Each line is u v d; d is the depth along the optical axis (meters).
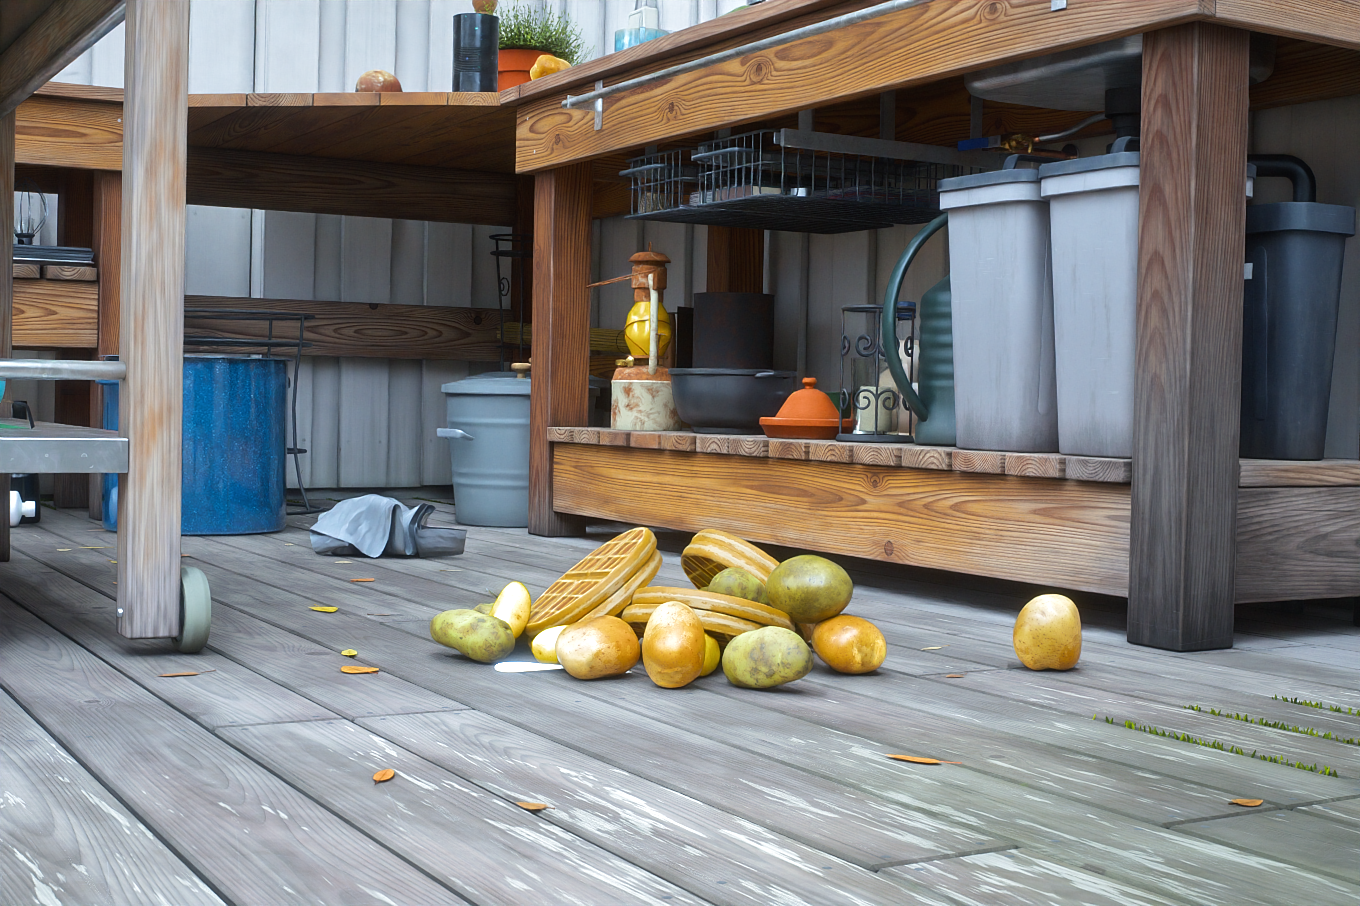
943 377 2.620
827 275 3.700
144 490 1.839
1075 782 1.338
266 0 4.485
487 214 4.697
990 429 2.415
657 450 3.174
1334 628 2.319
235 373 3.404
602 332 4.355
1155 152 2.097
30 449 1.781
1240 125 2.080
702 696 1.695
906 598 2.585
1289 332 2.267
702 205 3.044
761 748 1.448
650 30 3.303
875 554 2.603
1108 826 1.199
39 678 1.709
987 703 1.686
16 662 1.803
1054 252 2.291
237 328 4.376
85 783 1.260
